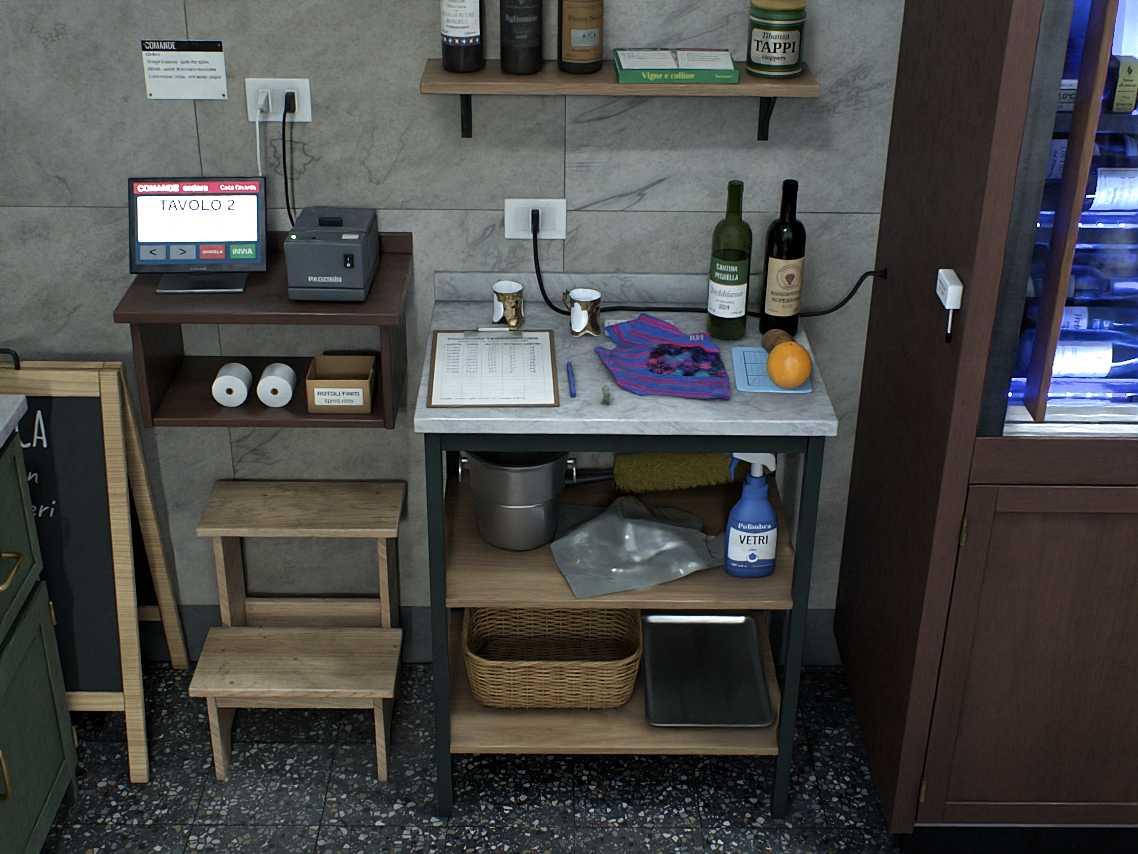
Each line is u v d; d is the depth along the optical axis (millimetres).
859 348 3043
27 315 3005
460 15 2616
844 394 3092
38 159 2854
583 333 2826
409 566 3288
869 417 2991
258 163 2756
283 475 3180
